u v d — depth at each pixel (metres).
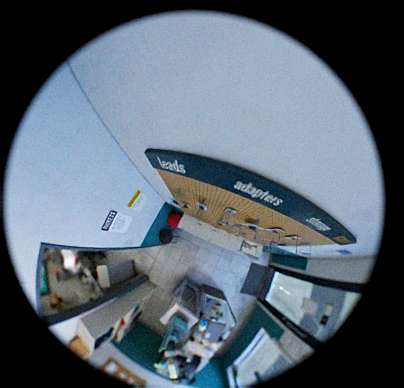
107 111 0.188
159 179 0.665
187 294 1.231
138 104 0.164
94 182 0.362
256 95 0.078
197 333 0.469
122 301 0.668
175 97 0.135
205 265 1.684
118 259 1.770
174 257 1.809
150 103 0.159
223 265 1.644
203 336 0.433
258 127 0.131
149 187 0.905
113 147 0.394
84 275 0.869
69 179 0.209
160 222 1.420
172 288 1.467
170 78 0.091
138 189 0.765
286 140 0.114
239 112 0.124
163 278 1.581
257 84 0.060
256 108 0.099
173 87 0.112
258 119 0.116
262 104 0.087
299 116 0.060
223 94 0.103
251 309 1.017
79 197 0.288
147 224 1.090
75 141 0.172
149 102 0.156
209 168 0.287
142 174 0.739
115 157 0.439
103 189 0.438
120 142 0.392
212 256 1.763
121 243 0.716
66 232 0.219
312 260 0.550
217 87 0.093
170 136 0.262
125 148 0.438
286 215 0.269
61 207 0.188
